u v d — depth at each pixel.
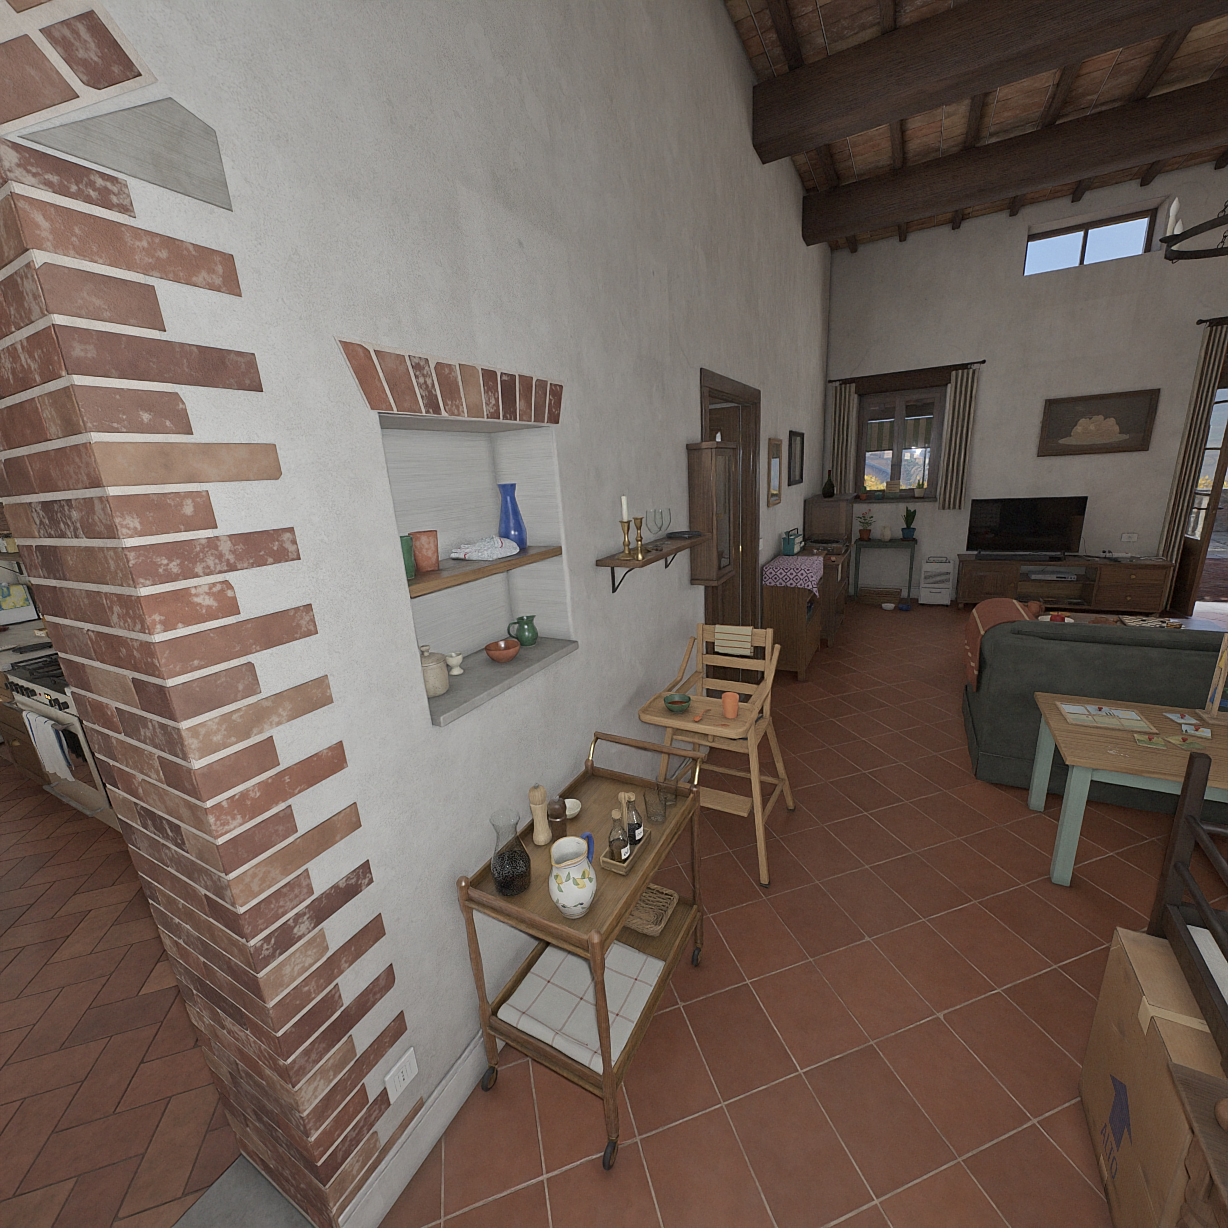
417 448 1.540
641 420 2.201
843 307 6.016
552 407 1.655
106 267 0.741
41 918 2.304
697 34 2.401
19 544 0.990
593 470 1.903
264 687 0.970
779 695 4.023
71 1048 1.743
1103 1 2.427
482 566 1.468
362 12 1.036
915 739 3.284
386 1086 1.279
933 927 1.983
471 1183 1.345
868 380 6.085
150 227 0.781
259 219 0.906
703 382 2.745
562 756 1.864
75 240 0.711
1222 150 4.338
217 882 0.961
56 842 2.820
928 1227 1.217
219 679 0.899
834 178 4.259
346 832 1.133
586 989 1.588
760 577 4.188
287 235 0.947
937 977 1.793
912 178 4.132
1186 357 4.874
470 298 1.334
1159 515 5.240
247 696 0.940
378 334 1.118
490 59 1.333
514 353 1.492
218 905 0.993
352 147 1.039
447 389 1.284
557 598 1.851
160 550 0.816
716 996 1.777
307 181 0.970
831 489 5.547
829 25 2.830
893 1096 1.469
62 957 2.097
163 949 2.104
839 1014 1.694
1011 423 5.589
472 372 1.351
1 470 0.922
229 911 0.973
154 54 0.770
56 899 2.410
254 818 0.967
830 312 6.087
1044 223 5.096
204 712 0.883
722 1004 1.750
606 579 2.044
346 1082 1.180
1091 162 3.670
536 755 1.727
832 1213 1.250
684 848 2.475
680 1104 1.482
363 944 1.192
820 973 1.835
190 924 1.100
